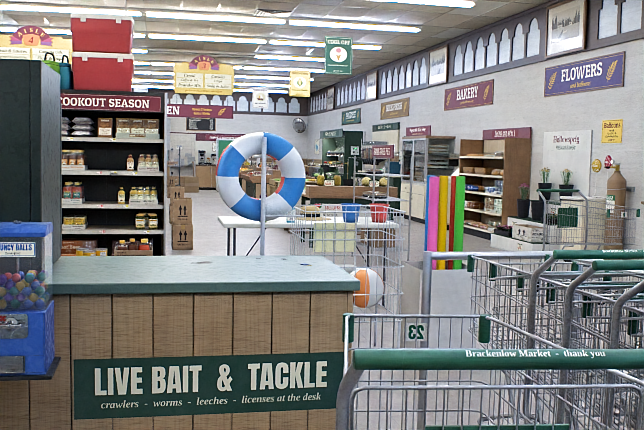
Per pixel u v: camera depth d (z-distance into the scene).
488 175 12.152
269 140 4.468
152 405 2.451
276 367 2.528
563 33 10.667
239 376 2.504
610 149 9.620
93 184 7.820
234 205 4.465
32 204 2.359
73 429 2.405
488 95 13.249
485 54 13.358
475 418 3.807
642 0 8.920
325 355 2.560
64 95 7.201
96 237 7.871
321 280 2.526
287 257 3.068
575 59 10.451
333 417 2.586
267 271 2.691
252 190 17.212
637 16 9.049
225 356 2.488
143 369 2.435
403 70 17.927
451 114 14.987
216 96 28.957
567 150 10.615
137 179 7.909
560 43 10.749
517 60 12.143
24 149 2.340
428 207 5.001
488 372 4.638
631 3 9.166
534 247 9.984
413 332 2.025
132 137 7.487
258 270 2.709
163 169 7.954
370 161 19.627
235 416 2.513
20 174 2.344
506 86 12.580
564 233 9.738
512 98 12.361
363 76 21.495
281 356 2.528
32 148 2.345
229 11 12.621
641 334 2.035
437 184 4.677
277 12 12.531
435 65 15.728
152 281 2.424
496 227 11.123
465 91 14.262
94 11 12.294
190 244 10.124
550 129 11.136
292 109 29.614
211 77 14.536
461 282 4.743
